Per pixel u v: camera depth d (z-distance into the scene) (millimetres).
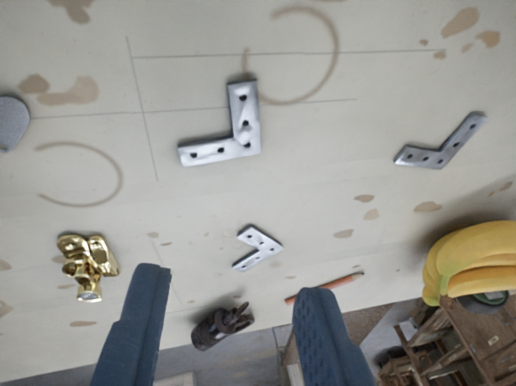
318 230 355
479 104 269
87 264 293
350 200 328
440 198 363
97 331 412
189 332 479
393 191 333
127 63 184
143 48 180
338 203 327
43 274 304
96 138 213
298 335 110
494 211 415
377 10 193
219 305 436
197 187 267
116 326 78
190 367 3315
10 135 195
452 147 295
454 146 296
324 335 94
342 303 532
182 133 225
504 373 2272
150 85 196
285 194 298
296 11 183
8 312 337
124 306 85
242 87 205
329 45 203
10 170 217
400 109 254
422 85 242
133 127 214
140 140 222
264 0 176
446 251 379
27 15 157
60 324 379
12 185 225
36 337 389
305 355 102
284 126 241
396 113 256
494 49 232
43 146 209
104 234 283
